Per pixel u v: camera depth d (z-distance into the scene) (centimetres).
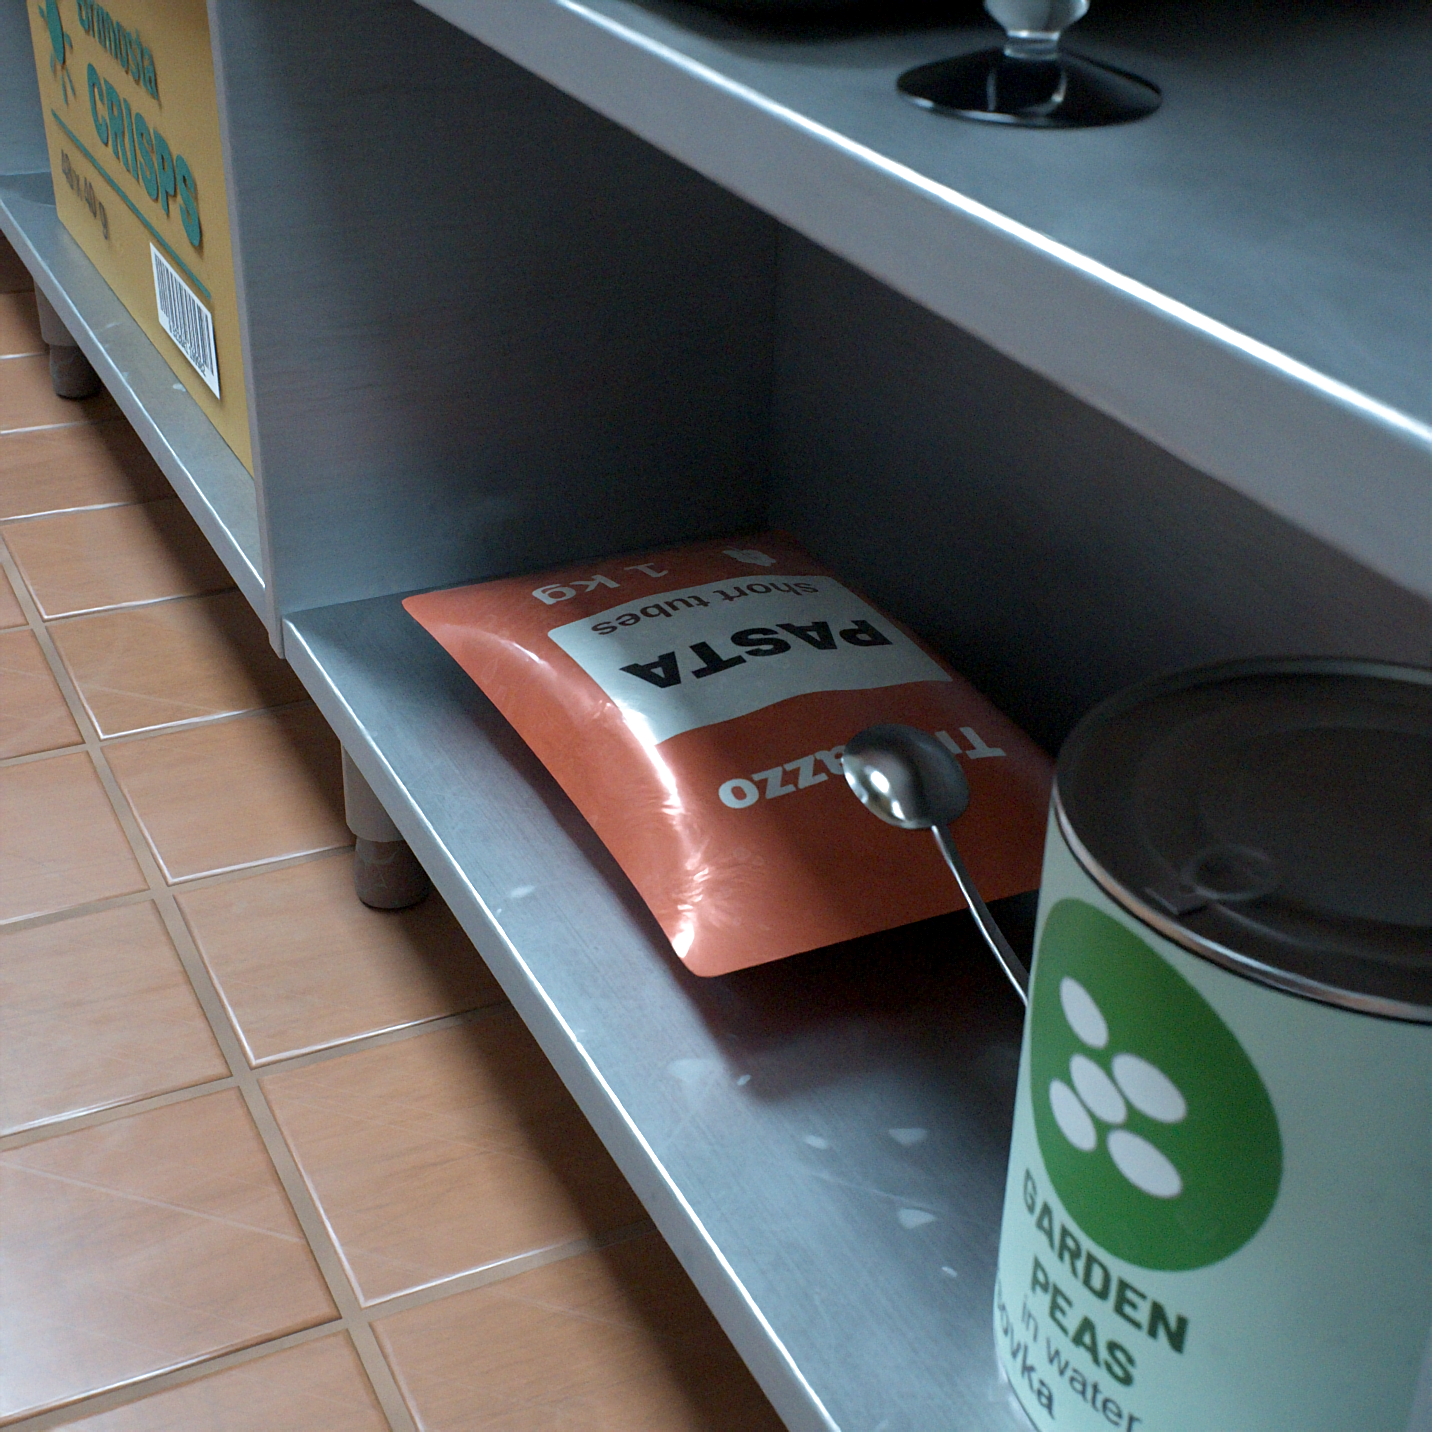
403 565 99.9
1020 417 84.8
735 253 100.0
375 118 89.7
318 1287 85.7
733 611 84.2
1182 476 76.1
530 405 98.9
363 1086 96.4
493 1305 85.0
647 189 96.5
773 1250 63.1
